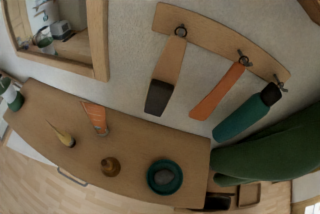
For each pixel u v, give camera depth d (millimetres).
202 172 366
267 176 239
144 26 190
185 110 350
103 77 282
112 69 288
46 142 304
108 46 237
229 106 293
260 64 167
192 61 225
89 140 354
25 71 399
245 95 250
